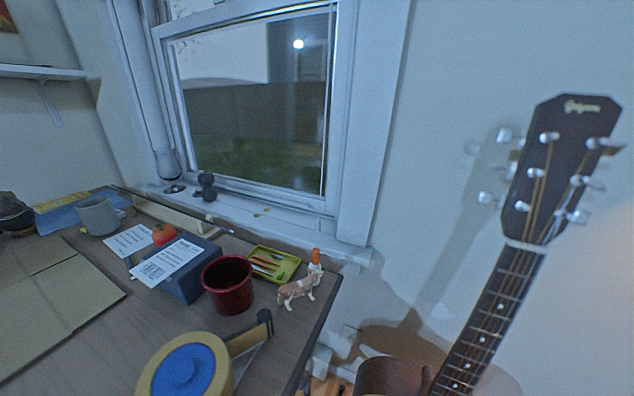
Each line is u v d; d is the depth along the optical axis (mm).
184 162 811
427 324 518
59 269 400
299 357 288
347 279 575
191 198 701
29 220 510
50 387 227
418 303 502
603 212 267
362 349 696
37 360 252
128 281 395
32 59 619
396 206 422
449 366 280
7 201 465
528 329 397
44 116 683
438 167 353
